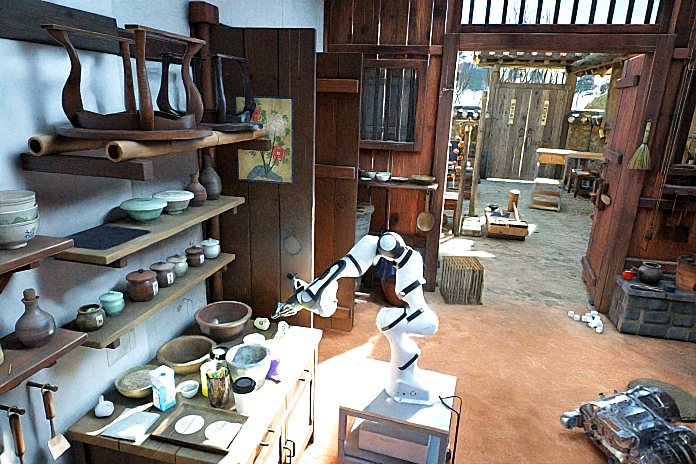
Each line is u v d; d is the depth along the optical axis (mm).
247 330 2120
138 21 1642
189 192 1736
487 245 5624
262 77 1975
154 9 1719
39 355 1157
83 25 1378
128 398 1618
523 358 3127
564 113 9899
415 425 1774
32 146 1188
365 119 3918
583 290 4343
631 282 3554
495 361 3077
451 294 3913
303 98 1964
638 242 3702
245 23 2427
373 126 3919
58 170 1212
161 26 1768
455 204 5924
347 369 2920
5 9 1142
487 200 8292
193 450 1393
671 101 3378
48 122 1308
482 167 10663
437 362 3038
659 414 2264
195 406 1561
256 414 1562
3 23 1141
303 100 1967
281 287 2248
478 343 3301
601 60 7371
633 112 3581
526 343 3327
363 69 3915
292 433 1934
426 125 3833
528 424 2478
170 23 1819
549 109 9965
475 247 5527
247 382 1564
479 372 2943
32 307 1175
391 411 1832
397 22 3661
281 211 2133
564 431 2435
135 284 1575
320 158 3025
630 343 3385
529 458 2239
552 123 10028
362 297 3997
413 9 3608
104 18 1454
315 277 3282
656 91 3327
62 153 1365
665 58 3259
